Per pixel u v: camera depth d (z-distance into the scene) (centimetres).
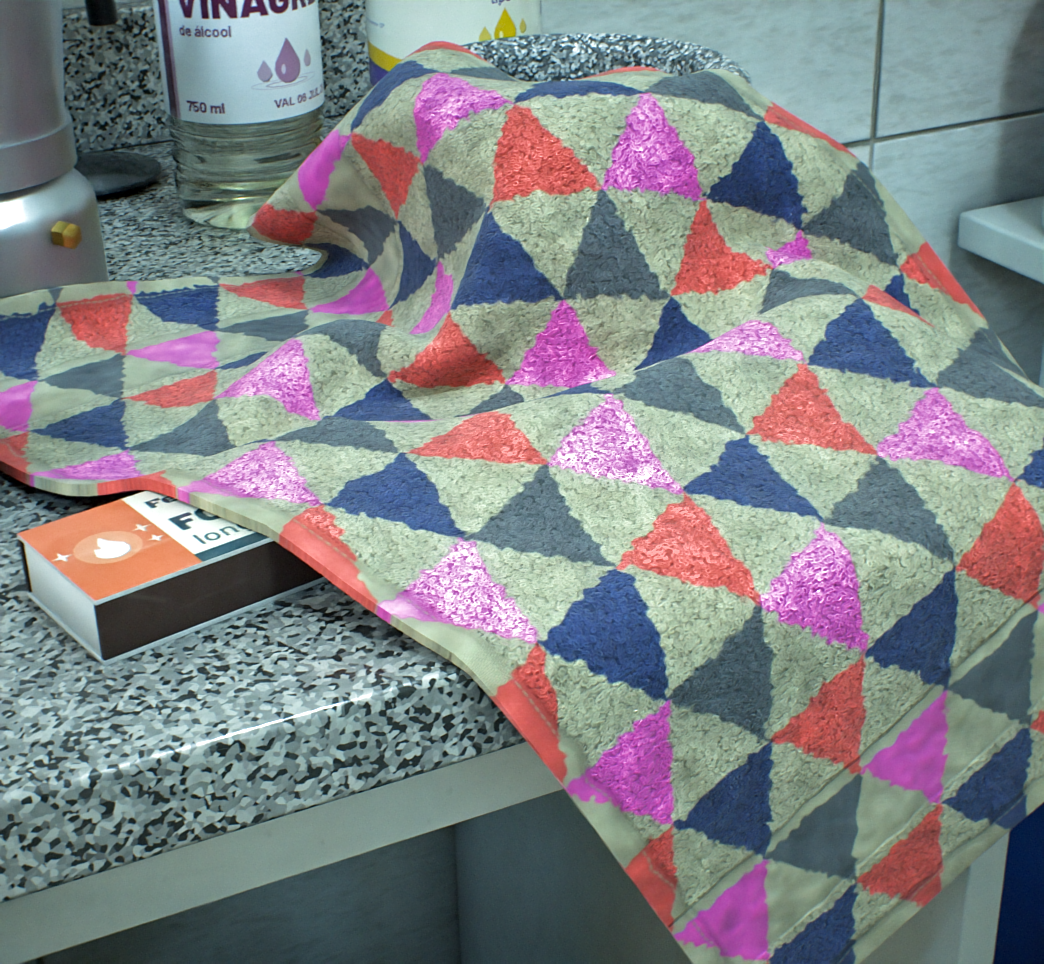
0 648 46.7
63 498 54.6
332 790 44.9
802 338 55.3
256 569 47.8
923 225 118.7
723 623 47.7
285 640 46.7
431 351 58.2
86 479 53.7
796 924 53.5
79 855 42.3
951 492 51.5
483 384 59.5
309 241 69.8
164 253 75.3
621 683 46.6
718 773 49.3
